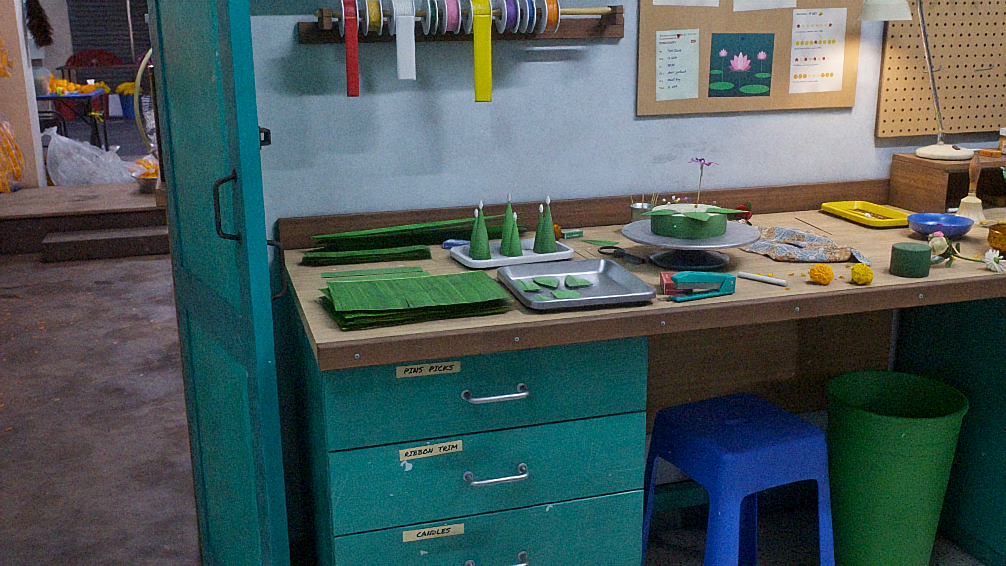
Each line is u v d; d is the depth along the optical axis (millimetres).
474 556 1773
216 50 1694
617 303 1732
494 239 2256
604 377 1758
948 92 2562
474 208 2277
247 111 1643
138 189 6617
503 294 1706
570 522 1814
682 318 1716
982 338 2426
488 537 1772
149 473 3049
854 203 2533
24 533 2703
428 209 2248
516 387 1712
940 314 2559
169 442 3268
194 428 2283
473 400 1656
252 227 1692
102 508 2835
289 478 2330
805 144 2505
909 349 2685
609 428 1787
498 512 1765
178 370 3930
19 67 6534
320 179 2175
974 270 1946
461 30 2168
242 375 1858
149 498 2891
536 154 2305
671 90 2350
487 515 1760
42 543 2650
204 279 2019
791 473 2052
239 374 1873
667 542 2620
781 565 2506
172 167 2109
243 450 1926
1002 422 2387
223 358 1962
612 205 2376
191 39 1819
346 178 2191
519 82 2249
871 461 2254
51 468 3090
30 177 6721
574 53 2270
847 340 2669
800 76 2440
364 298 1702
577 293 1796
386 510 1700
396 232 2189
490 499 1753
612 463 1808
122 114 13863
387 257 2066
